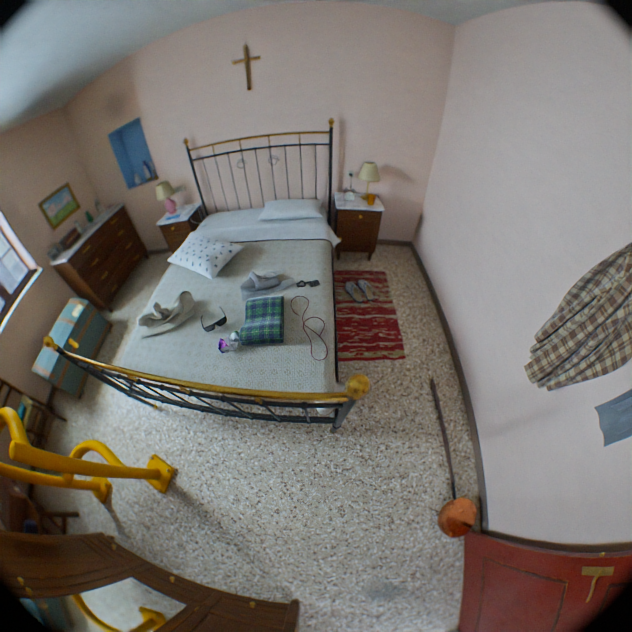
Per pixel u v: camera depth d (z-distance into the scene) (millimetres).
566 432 434
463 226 1375
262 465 1112
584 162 312
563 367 494
